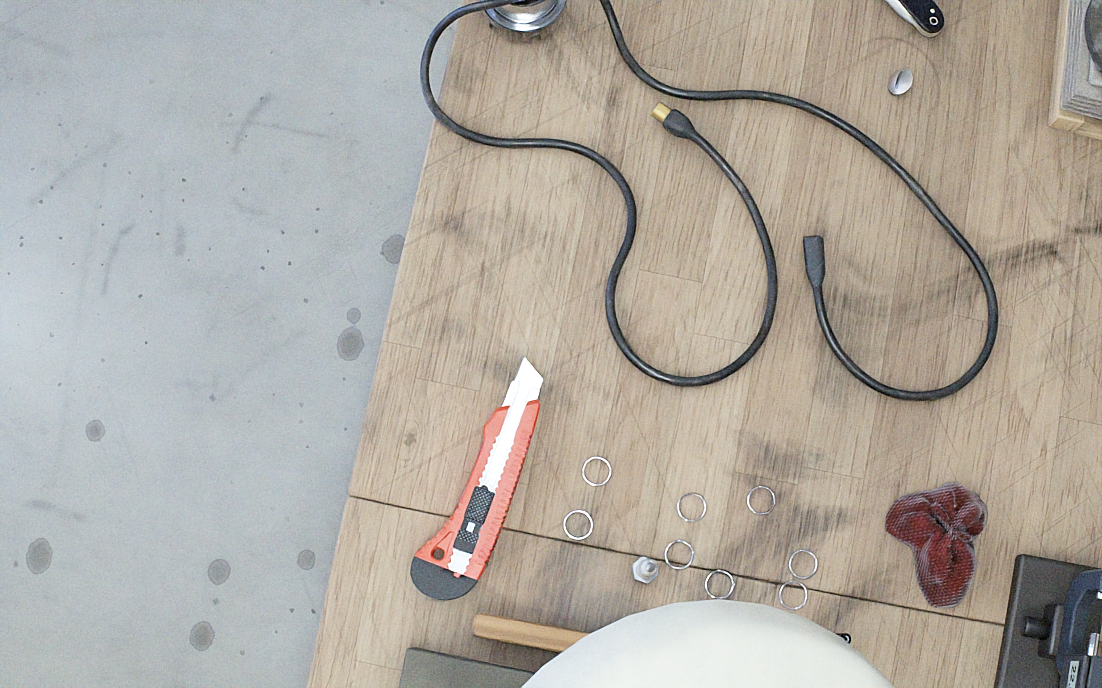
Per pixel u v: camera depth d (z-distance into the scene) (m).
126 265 1.947
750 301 1.031
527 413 0.997
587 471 1.006
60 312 1.933
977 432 1.017
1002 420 1.019
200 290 1.943
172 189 1.968
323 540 1.884
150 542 1.878
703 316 1.028
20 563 1.868
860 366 1.024
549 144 1.042
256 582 1.872
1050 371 1.026
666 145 1.051
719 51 1.066
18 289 1.937
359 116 1.993
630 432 1.012
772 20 1.072
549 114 1.054
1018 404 1.021
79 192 1.965
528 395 1.004
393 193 1.973
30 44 2.005
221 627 1.860
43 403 1.909
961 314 1.033
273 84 1.999
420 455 1.006
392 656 0.979
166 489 1.891
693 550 0.997
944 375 1.024
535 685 0.479
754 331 1.027
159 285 1.943
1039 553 1.001
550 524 0.999
